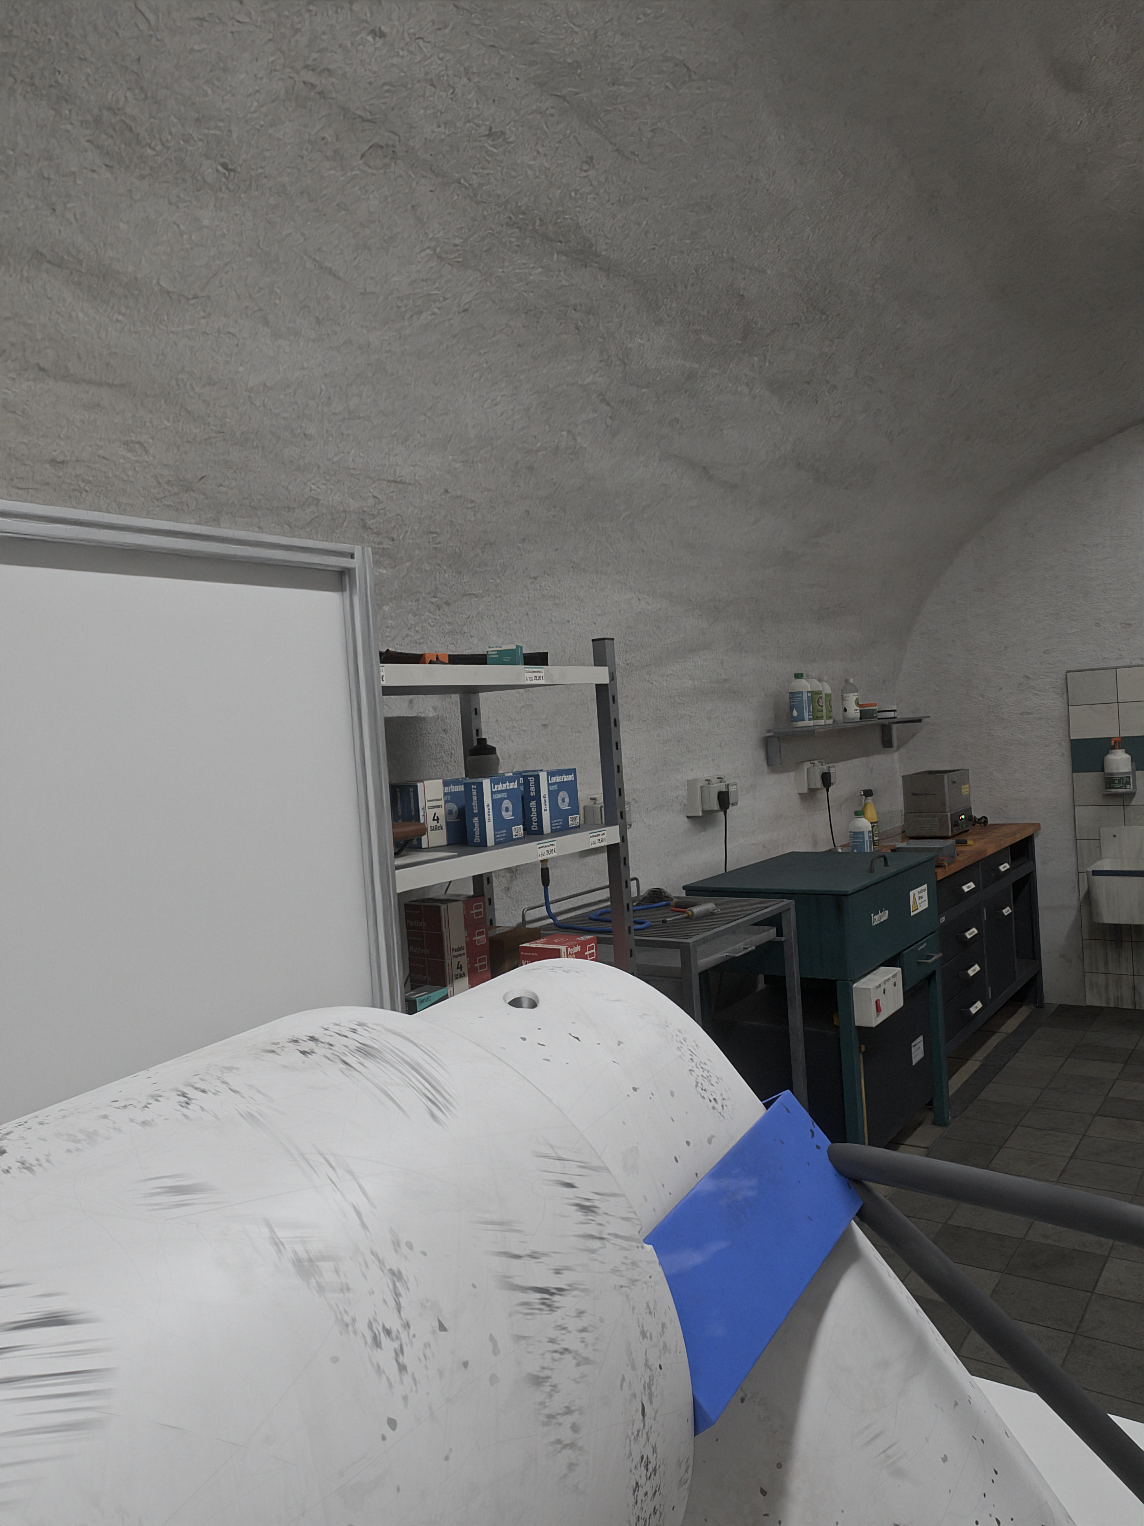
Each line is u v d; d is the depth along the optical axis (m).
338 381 2.051
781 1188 0.230
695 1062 0.252
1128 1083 3.984
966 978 4.013
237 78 1.521
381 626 2.497
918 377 3.408
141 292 1.689
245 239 1.730
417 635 2.600
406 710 2.623
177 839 1.215
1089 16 2.037
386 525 2.356
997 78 2.158
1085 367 3.913
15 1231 0.125
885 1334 0.229
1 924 1.056
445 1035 0.197
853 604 4.626
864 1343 0.224
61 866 1.106
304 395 2.015
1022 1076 4.132
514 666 2.100
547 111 1.832
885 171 2.359
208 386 1.871
